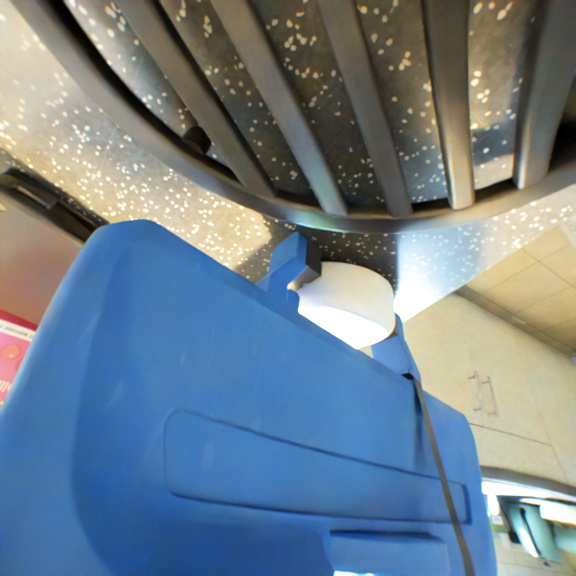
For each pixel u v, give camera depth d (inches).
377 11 2.63
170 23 2.49
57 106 3.75
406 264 5.50
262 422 2.59
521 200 3.30
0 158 4.55
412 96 3.20
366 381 3.89
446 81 2.48
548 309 59.94
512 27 2.61
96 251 2.11
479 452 37.17
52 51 2.65
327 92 3.32
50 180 4.82
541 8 2.14
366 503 3.13
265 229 5.27
